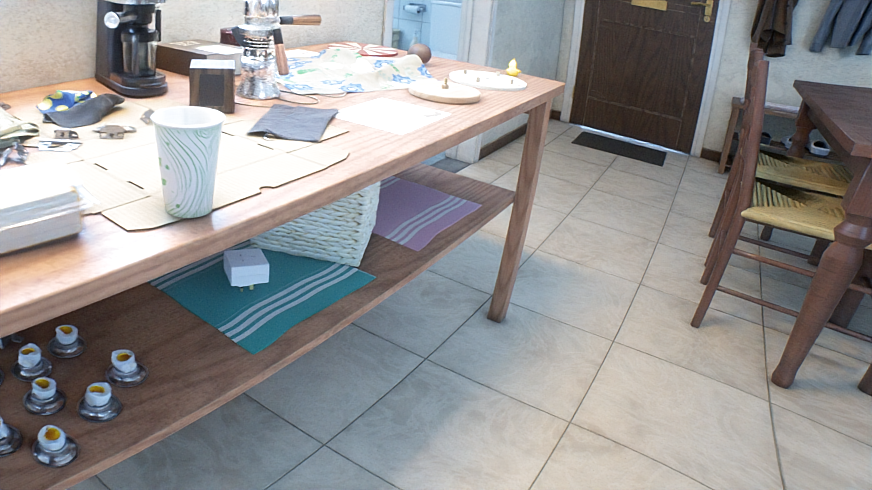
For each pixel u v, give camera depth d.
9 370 0.850
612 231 2.281
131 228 0.624
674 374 1.365
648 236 2.219
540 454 1.152
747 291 1.749
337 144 0.927
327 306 1.083
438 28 3.938
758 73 1.343
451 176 1.745
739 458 1.087
